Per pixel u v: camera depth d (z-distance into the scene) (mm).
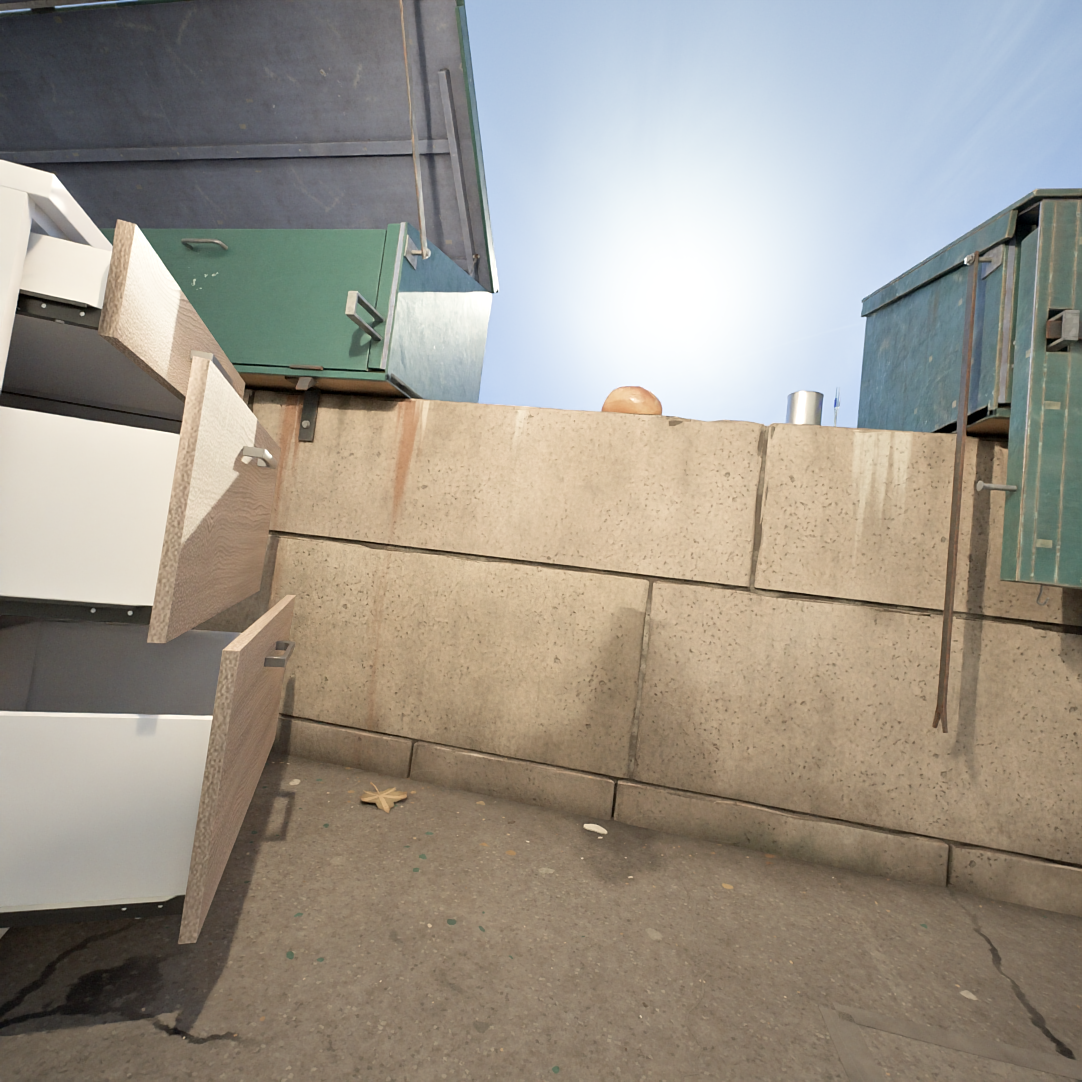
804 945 829
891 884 1039
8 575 536
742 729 1144
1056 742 1043
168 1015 587
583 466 1249
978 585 1088
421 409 1333
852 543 1135
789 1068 613
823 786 1108
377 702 1290
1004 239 1011
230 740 594
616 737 1189
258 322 1305
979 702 1071
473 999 656
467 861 947
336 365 1258
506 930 784
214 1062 542
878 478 1136
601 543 1228
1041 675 1056
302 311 1286
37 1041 542
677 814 1141
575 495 1247
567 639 1224
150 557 574
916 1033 684
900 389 1401
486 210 1722
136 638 1018
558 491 1255
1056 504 892
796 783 1117
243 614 1373
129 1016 581
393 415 1344
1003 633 1073
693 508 1198
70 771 548
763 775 1130
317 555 1350
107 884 556
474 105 1533
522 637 1242
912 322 1374
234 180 1832
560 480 1256
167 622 554
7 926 529
